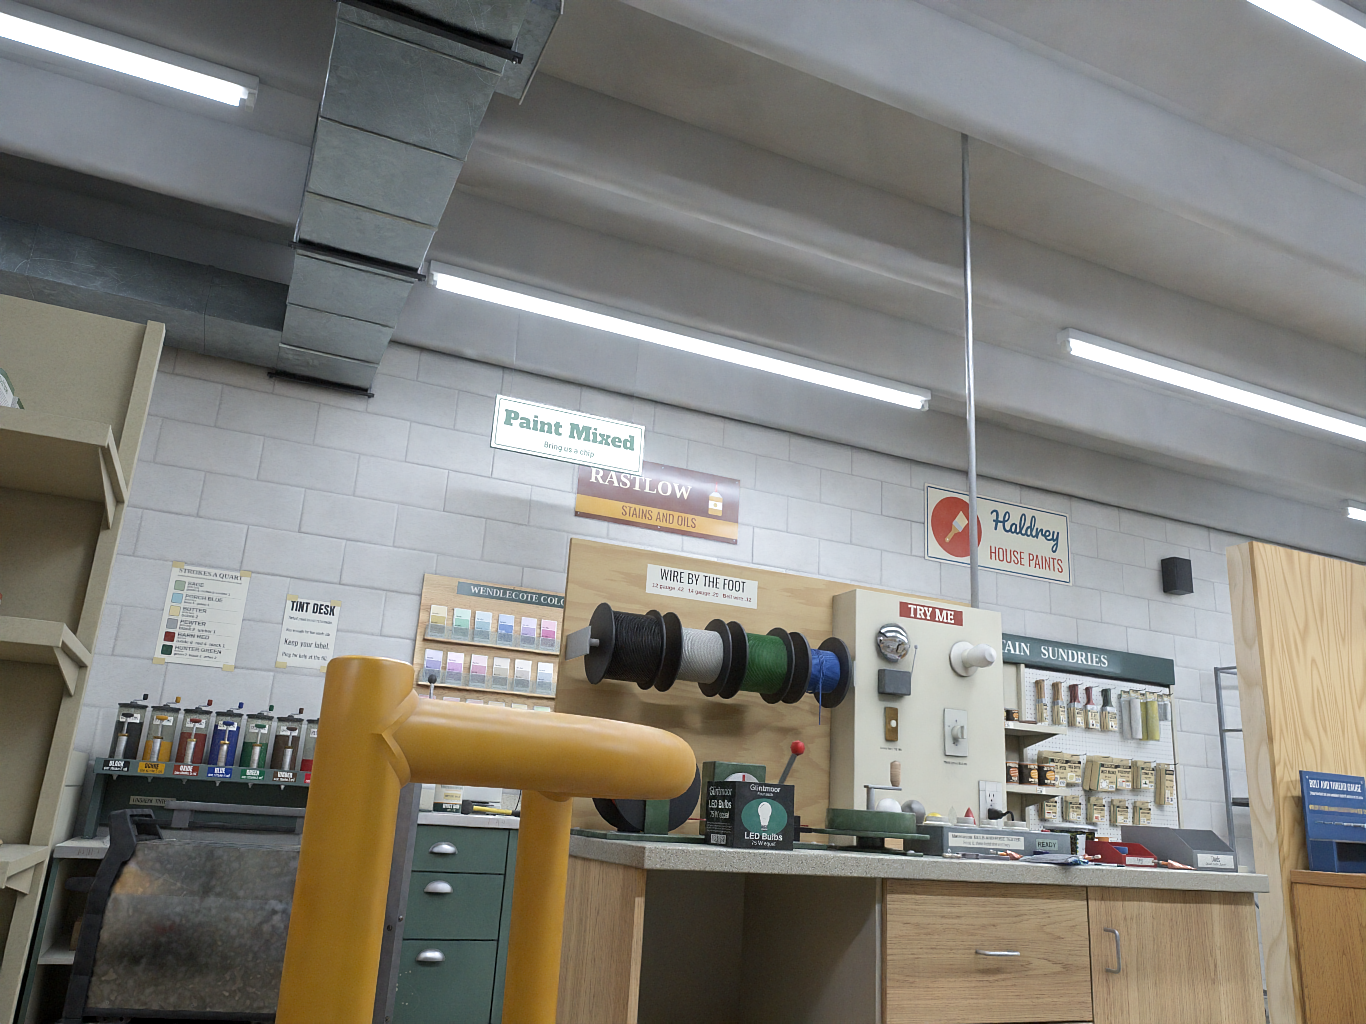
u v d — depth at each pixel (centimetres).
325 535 452.3
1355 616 359.3
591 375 512.1
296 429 457.8
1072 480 632.6
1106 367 531.6
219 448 442.4
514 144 334.8
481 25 243.7
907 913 191.3
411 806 300.9
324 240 343.0
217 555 432.1
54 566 182.7
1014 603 606.2
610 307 435.2
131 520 421.6
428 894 371.2
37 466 168.6
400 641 454.8
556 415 458.2
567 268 425.3
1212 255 425.0
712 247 442.0
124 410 193.5
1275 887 318.6
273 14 308.4
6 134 348.2
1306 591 351.5
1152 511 661.1
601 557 242.3
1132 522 663.1
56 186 424.9
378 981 289.2
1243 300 458.5
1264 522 698.2
